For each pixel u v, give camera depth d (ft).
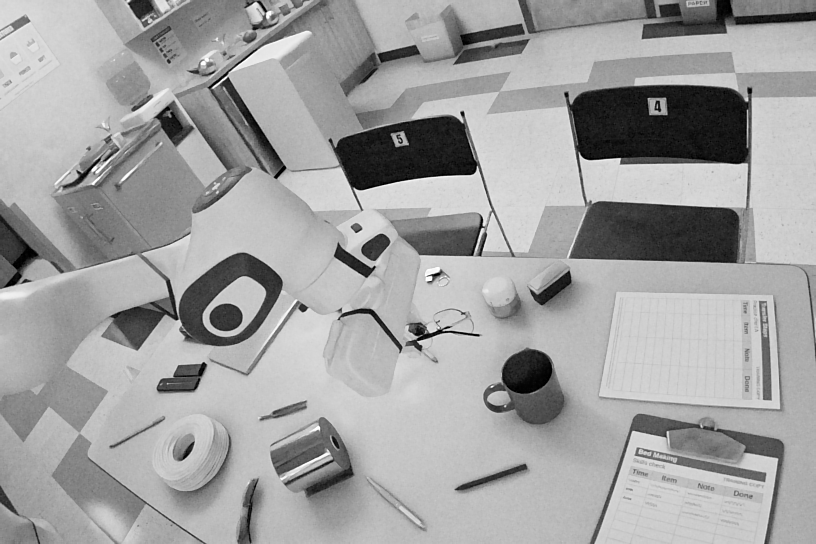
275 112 10.466
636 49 9.858
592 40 10.937
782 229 5.312
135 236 8.271
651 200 6.598
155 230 8.536
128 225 8.074
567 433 2.374
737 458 1.880
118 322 10.309
